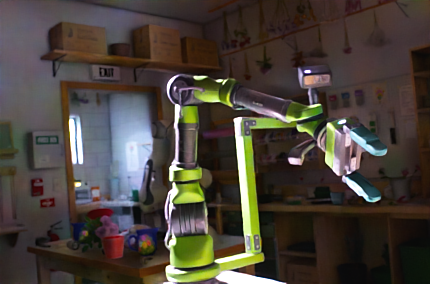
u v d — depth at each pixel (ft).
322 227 12.132
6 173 12.442
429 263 9.906
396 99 12.314
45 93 13.455
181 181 3.650
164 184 16.007
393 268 10.431
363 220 13.184
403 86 12.160
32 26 13.356
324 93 13.963
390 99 12.437
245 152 4.194
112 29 15.198
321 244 12.036
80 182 20.407
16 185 12.652
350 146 2.844
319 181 14.319
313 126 3.077
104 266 6.930
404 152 12.198
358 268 12.302
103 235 7.856
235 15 16.720
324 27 14.014
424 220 11.740
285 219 13.266
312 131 3.092
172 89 3.621
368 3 12.935
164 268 6.518
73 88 14.042
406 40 12.179
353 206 10.890
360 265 12.258
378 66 12.784
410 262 10.216
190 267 3.556
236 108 3.535
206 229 3.647
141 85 15.787
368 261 13.100
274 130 15.488
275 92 15.483
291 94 15.003
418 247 10.030
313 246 13.189
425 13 11.786
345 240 12.811
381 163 12.683
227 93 3.418
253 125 4.269
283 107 3.248
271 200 13.287
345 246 12.785
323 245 12.092
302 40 14.620
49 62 13.620
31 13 13.367
